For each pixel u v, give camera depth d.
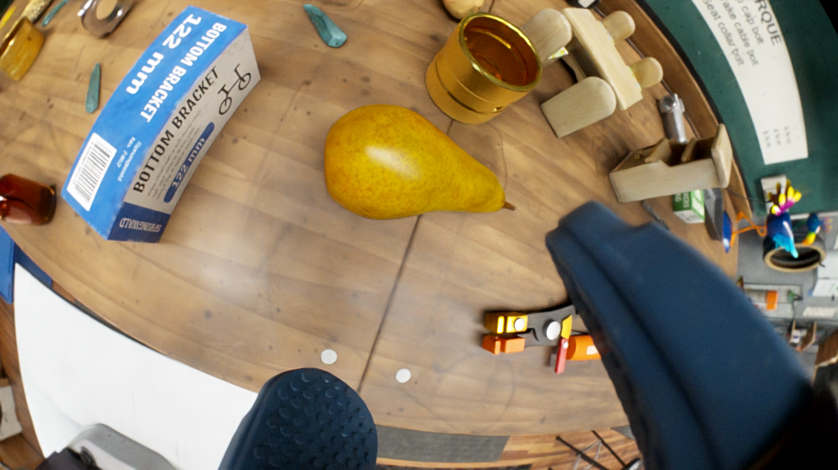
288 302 0.192
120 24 0.135
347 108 0.208
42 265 0.115
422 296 0.221
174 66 0.112
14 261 0.365
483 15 0.172
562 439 1.370
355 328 0.205
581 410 0.276
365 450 0.069
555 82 0.277
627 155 0.309
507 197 0.247
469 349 0.231
